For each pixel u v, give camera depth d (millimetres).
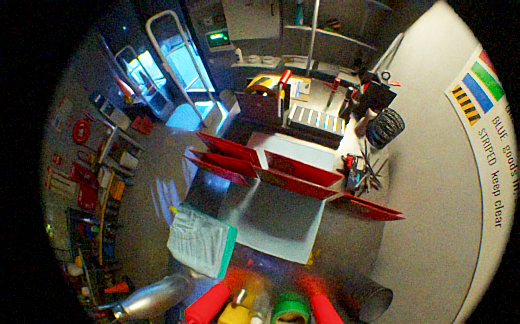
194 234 320
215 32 712
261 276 299
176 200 1258
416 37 144
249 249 326
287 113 447
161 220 1173
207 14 534
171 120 1669
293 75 563
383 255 294
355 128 435
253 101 360
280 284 290
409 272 165
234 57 1058
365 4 269
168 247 303
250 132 446
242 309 243
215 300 203
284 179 295
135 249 1000
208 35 736
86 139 718
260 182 385
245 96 347
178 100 1844
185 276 267
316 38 710
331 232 337
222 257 303
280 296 276
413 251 188
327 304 217
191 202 369
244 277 297
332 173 276
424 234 176
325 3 386
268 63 915
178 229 323
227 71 1258
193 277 287
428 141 223
